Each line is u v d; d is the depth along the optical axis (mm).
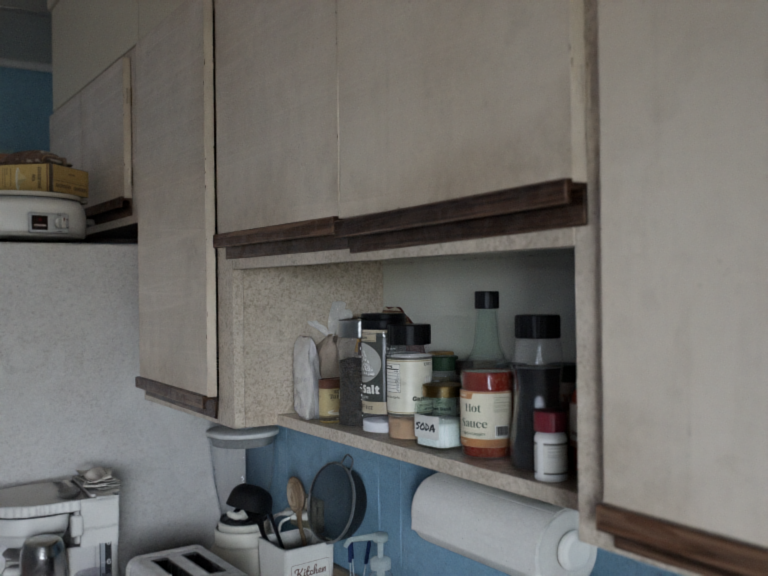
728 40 606
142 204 1740
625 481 690
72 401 1784
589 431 747
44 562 1421
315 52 1119
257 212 1275
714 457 620
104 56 2030
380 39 986
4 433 1711
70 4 2307
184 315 1531
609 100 699
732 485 607
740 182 600
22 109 3155
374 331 1231
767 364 584
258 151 1270
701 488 629
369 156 1009
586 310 749
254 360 1425
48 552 1427
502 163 811
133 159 1853
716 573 634
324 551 1608
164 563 1580
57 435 1767
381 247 1013
